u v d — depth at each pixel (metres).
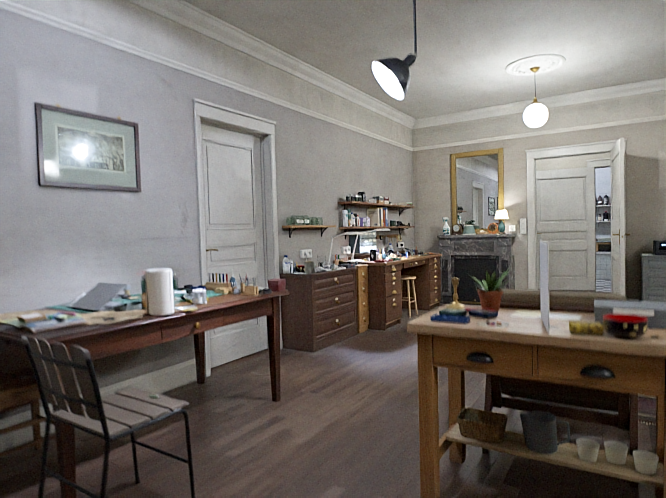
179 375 3.429
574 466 1.750
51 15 2.670
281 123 4.499
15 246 2.510
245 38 3.950
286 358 4.122
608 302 1.772
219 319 2.612
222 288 3.071
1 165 2.453
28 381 2.170
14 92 2.506
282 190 4.510
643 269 5.332
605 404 2.111
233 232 4.086
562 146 6.132
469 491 1.945
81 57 2.822
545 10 3.661
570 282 7.601
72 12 2.774
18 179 2.523
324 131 5.153
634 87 5.626
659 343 1.404
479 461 2.194
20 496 1.996
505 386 2.302
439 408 2.864
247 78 4.089
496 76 5.239
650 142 5.628
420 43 4.253
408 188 7.191
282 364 3.936
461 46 4.348
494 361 1.705
